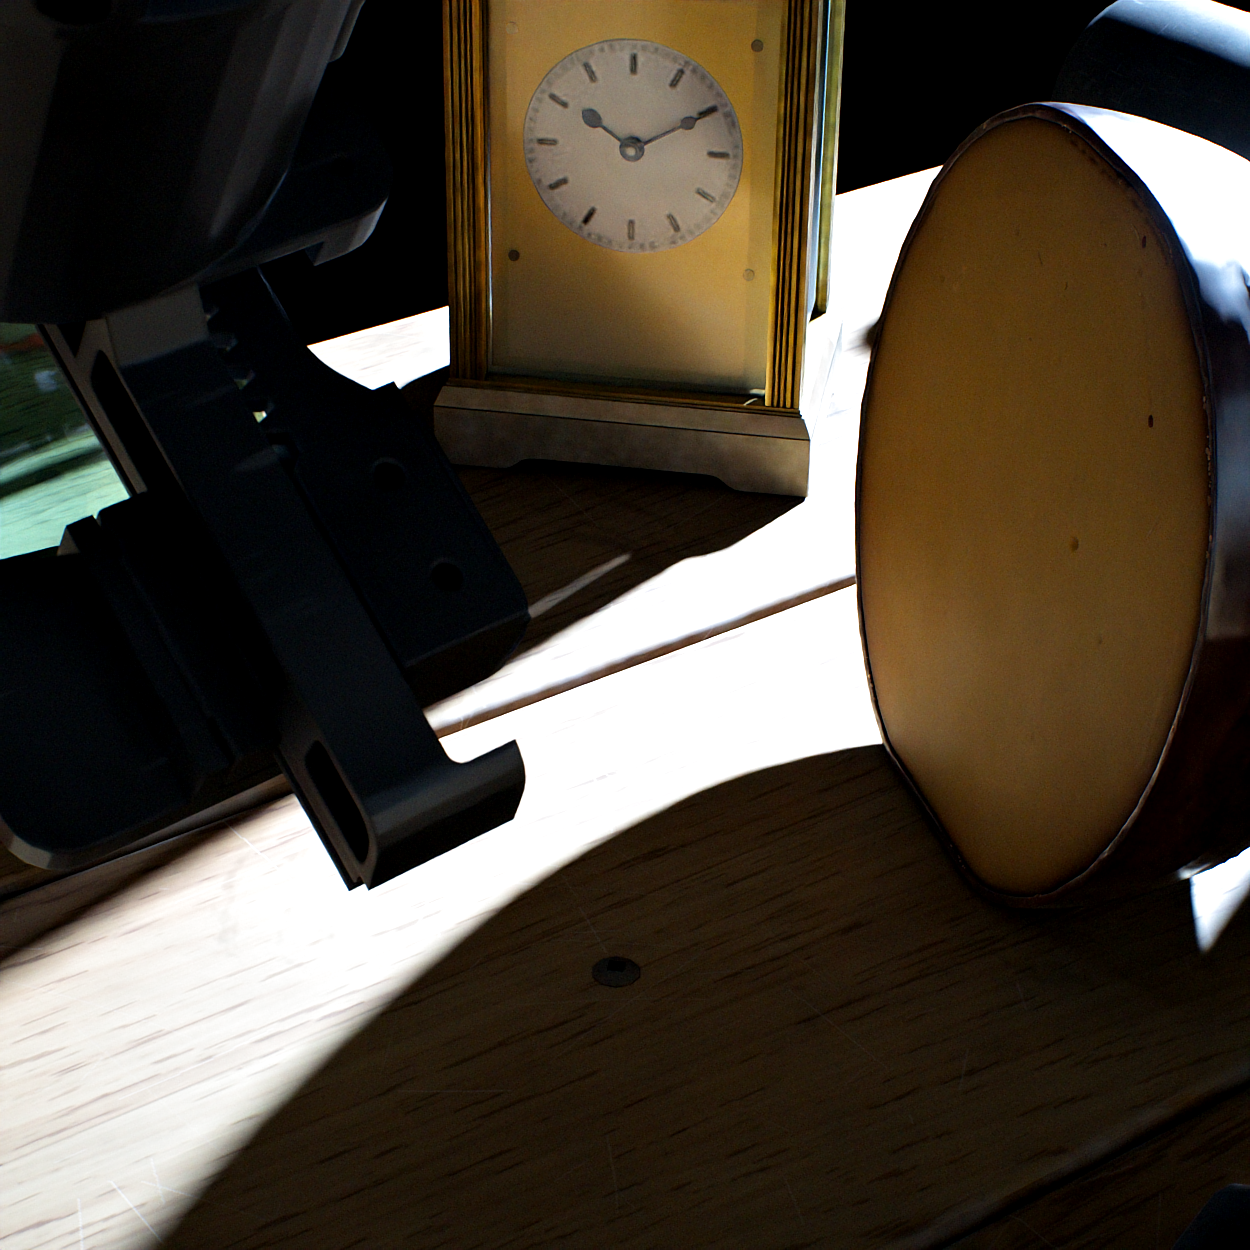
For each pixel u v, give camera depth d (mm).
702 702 549
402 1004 472
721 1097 453
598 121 590
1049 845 471
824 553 596
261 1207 431
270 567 283
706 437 612
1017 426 482
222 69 250
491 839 511
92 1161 439
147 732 294
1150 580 440
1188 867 464
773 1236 427
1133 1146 450
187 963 480
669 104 586
